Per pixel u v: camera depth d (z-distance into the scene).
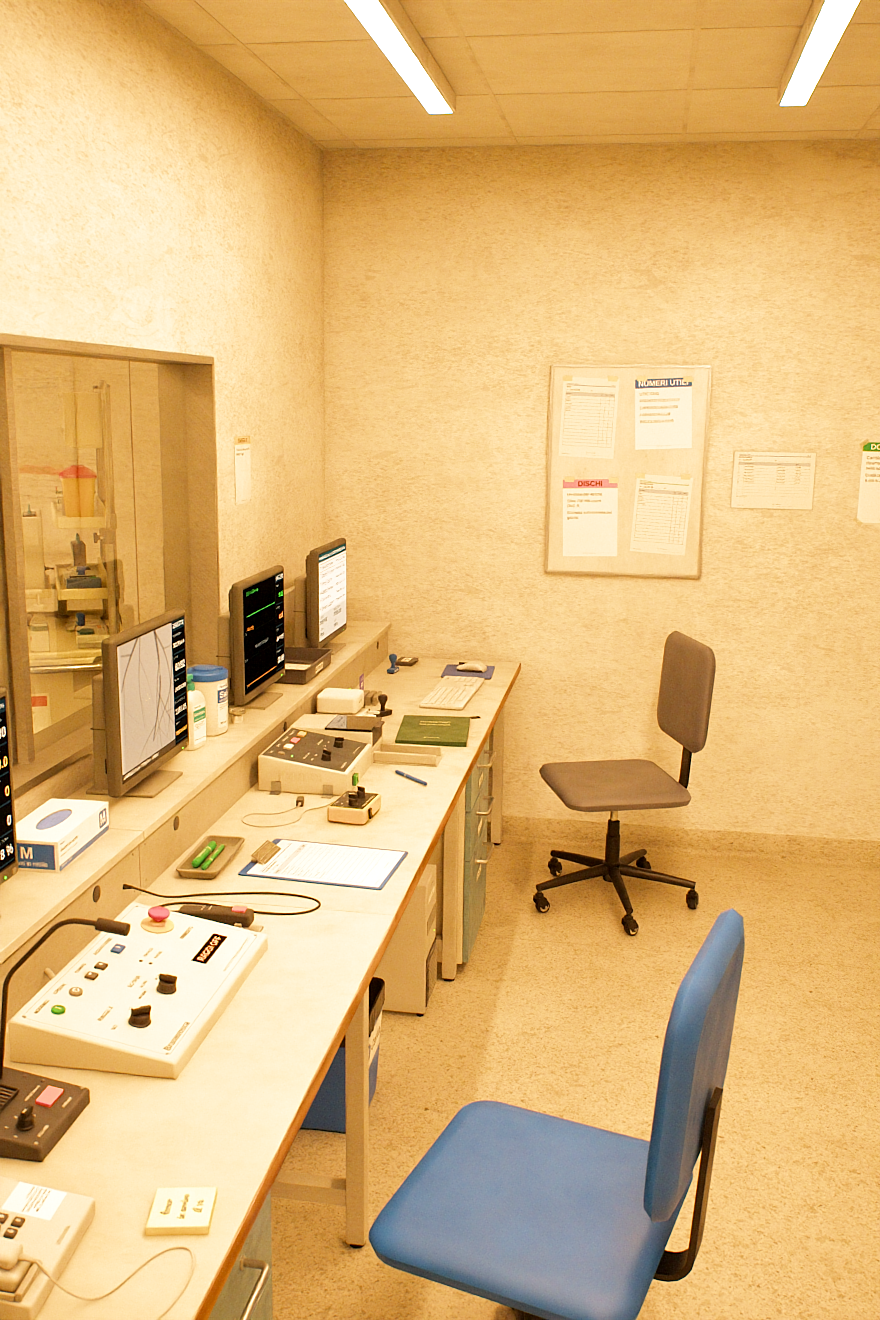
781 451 4.511
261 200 3.881
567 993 3.692
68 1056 1.841
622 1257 1.866
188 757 2.978
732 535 4.602
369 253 4.609
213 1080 1.820
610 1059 3.323
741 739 4.753
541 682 4.837
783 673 4.675
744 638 4.672
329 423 4.765
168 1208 1.513
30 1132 1.640
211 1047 1.913
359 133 4.273
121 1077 1.824
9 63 2.349
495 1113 2.240
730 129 4.126
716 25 3.004
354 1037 2.461
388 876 2.605
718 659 4.705
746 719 4.734
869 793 4.715
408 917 3.475
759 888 4.520
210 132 3.414
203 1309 1.372
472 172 4.489
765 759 4.754
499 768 4.847
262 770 3.158
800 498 4.531
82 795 2.682
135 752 2.620
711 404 4.518
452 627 4.851
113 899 2.366
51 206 2.538
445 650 4.875
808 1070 3.283
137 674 2.611
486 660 4.856
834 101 3.730
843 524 4.528
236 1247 1.483
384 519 4.807
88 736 2.888
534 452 4.659
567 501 4.661
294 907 2.446
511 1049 3.367
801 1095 3.163
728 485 4.567
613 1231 1.927
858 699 4.649
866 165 4.271
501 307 4.570
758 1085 3.207
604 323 4.521
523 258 4.521
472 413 4.667
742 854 4.838
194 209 3.323
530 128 4.156
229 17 2.998
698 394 4.505
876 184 4.278
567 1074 3.246
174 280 3.208
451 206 4.526
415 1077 3.220
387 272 4.612
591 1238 1.911
